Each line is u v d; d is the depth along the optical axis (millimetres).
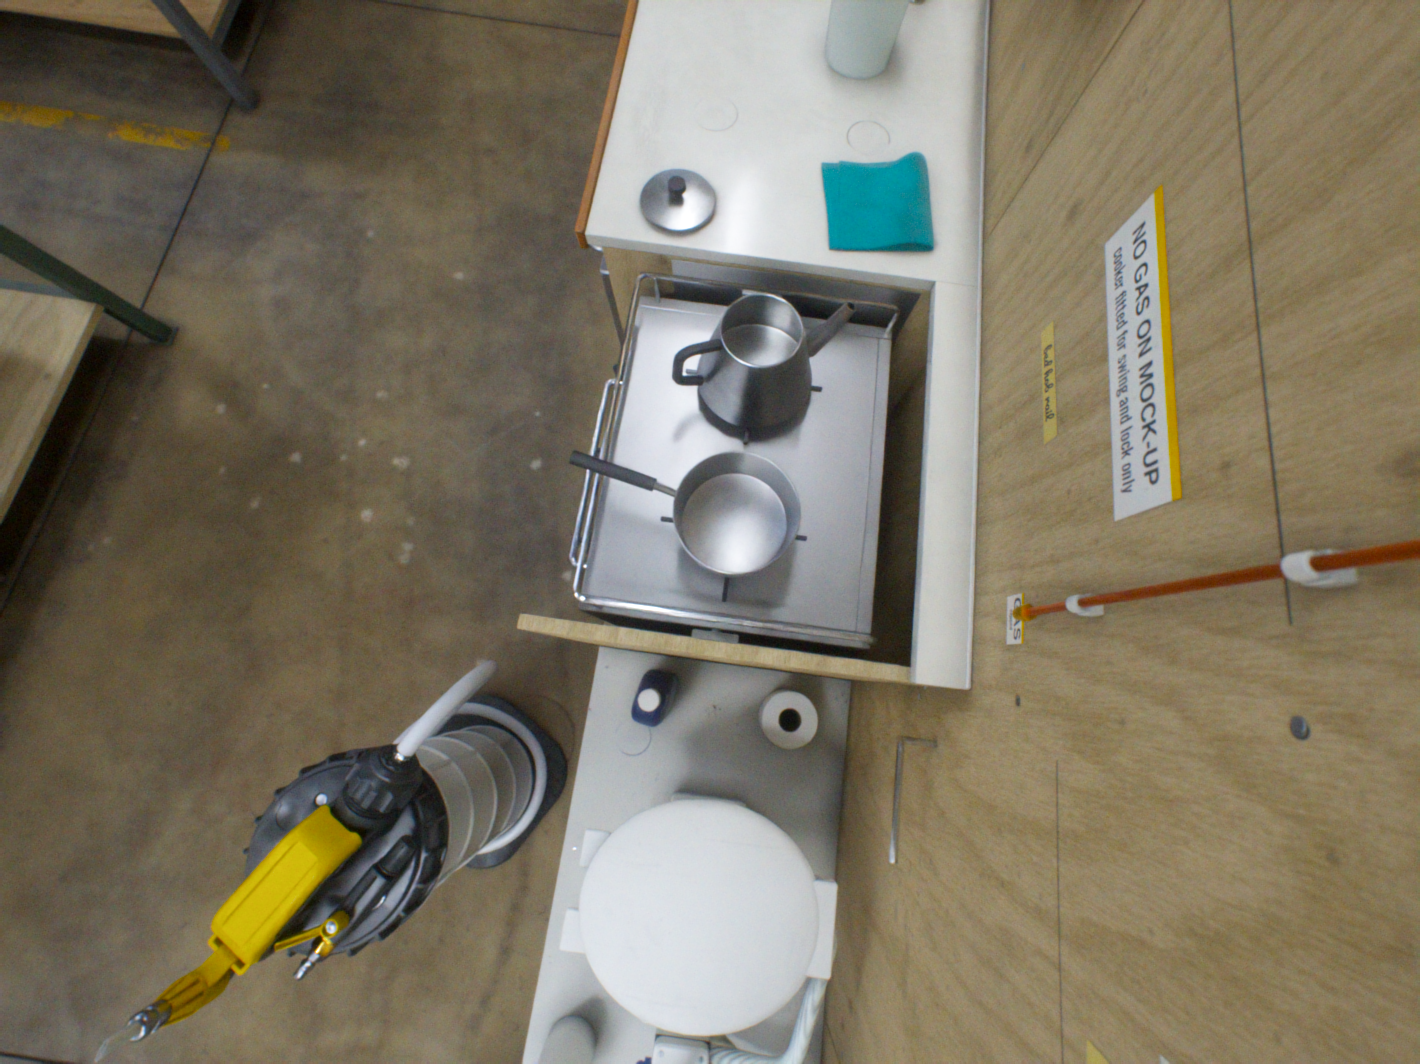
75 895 1397
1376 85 320
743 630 805
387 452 1690
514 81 2041
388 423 1712
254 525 1626
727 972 831
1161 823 388
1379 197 309
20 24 2033
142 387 1719
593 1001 1113
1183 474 411
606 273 959
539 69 2057
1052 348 613
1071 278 596
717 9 955
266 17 2082
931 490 758
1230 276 395
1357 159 324
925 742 770
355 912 822
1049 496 582
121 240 1839
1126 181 526
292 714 1506
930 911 718
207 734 1489
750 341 877
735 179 872
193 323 1775
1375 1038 263
